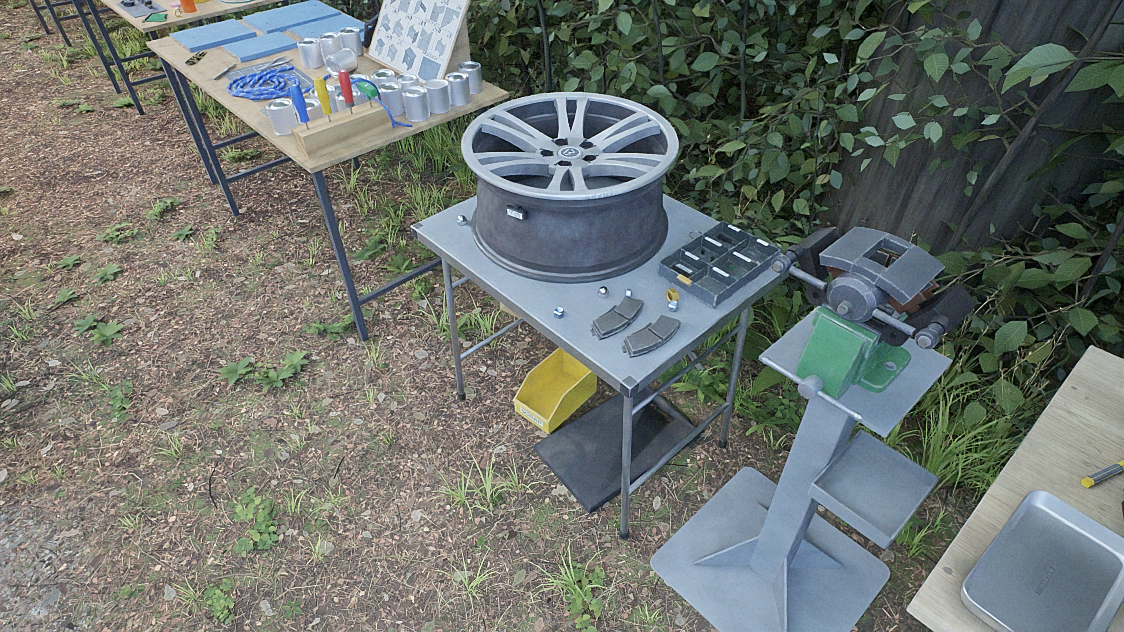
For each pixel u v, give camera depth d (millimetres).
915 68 1789
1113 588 880
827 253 1028
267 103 1970
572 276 1559
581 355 1397
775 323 2350
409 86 2083
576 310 1490
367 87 1917
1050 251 1743
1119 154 1738
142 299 2603
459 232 1718
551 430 2101
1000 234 1878
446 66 2146
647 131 1641
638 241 1580
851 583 1731
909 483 1377
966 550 932
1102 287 2171
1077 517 939
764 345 2299
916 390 1176
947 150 1811
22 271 2739
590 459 1994
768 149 2174
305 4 2825
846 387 1113
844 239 1056
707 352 1667
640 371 1350
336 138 1908
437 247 1681
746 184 2639
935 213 1921
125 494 1953
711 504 1904
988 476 1891
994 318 1882
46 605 1716
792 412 2107
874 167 2009
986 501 989
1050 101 1475
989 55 1605
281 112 1947
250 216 3029
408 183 3232
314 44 2317
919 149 1851
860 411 1142
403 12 2282
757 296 1549
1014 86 1643
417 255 2780
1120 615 866
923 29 1575
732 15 2432
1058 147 1672
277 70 2326
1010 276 1761
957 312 975
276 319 2509
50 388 2264
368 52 2408
